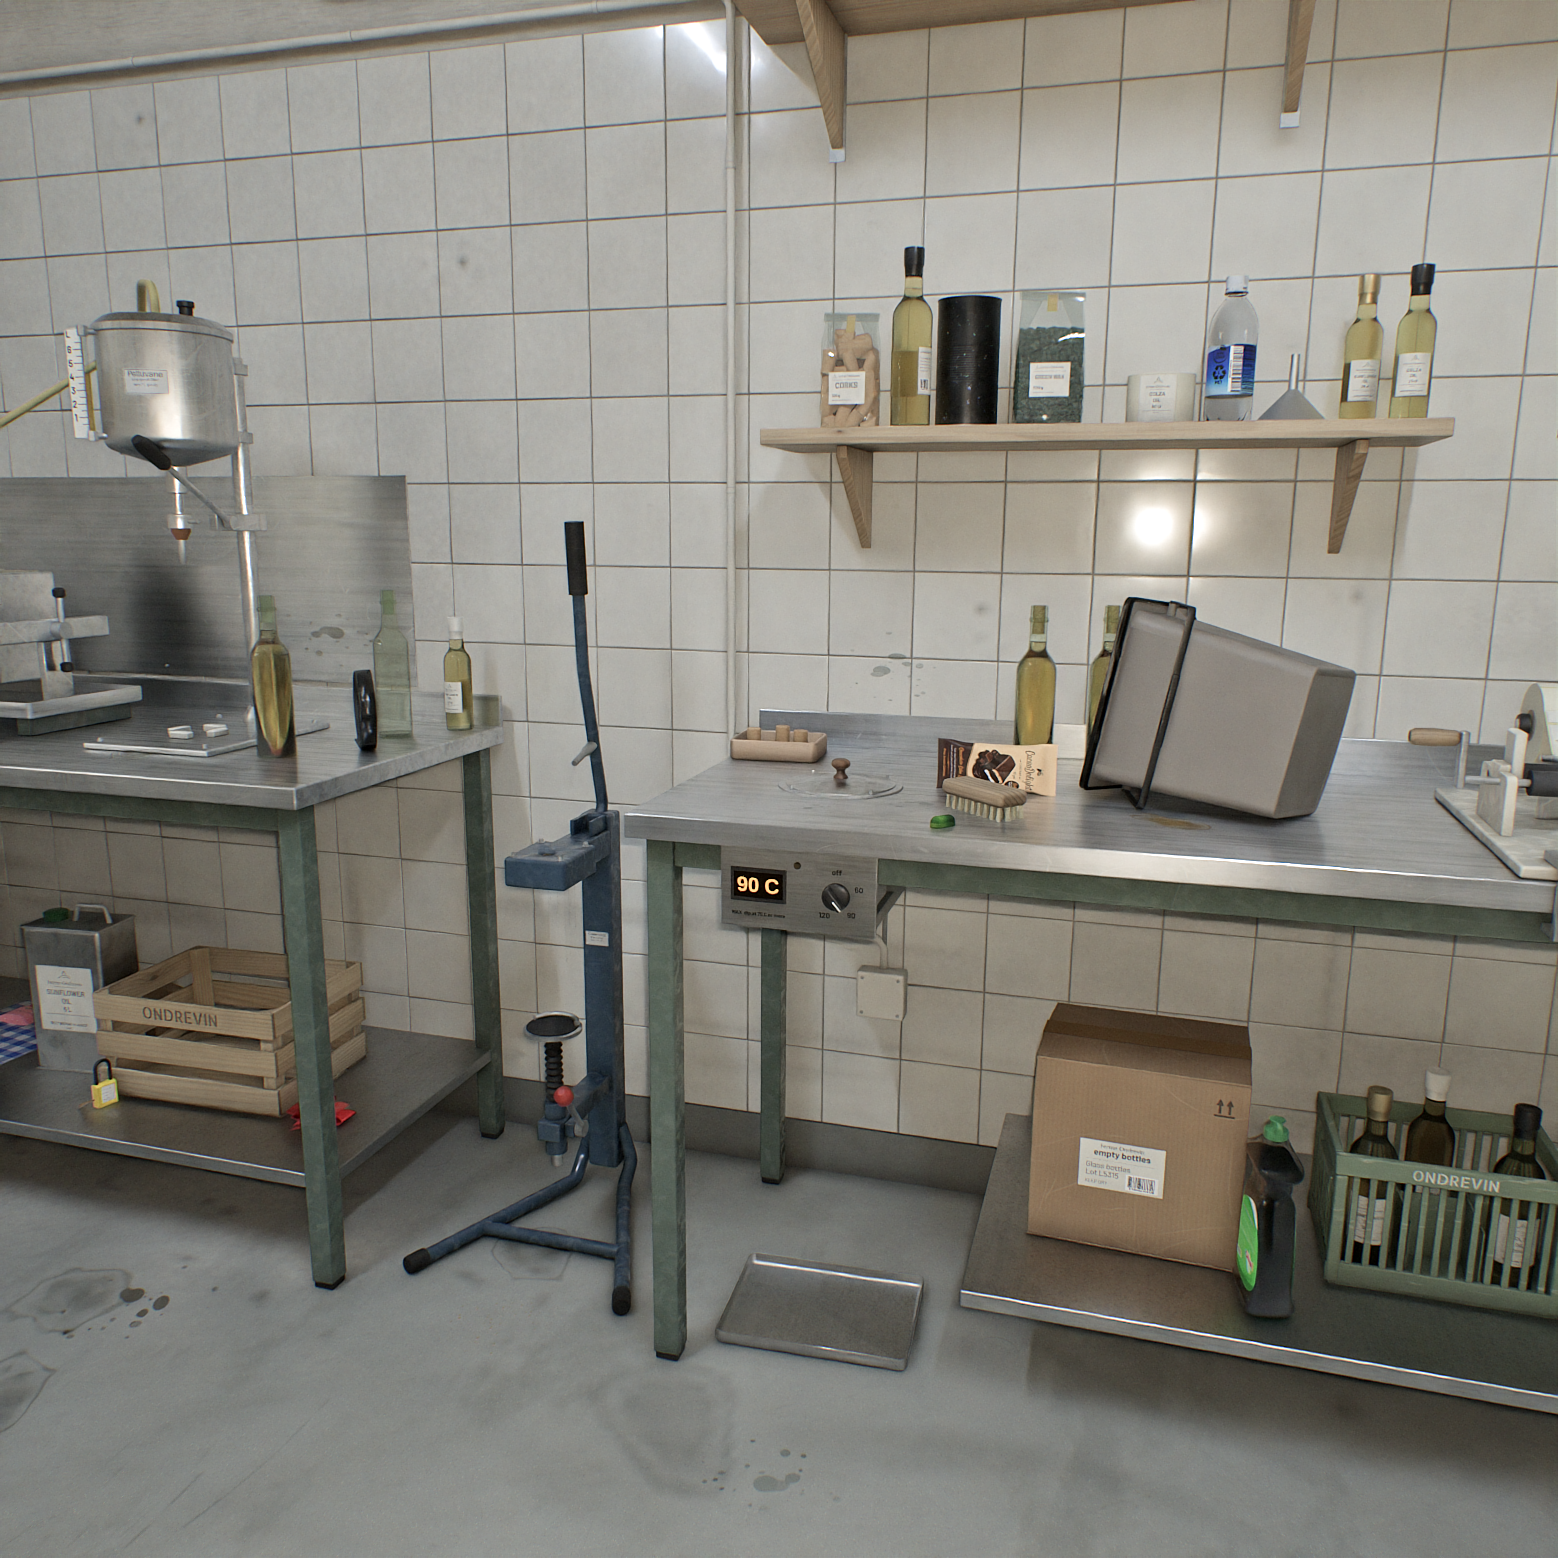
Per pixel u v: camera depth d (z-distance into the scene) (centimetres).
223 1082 222.8
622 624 234.4
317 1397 179.5
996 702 217.5
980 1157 234.0
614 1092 233.1
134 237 248.4
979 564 213.5
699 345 220.1
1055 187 198.8
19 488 267.8
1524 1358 159.4
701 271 217.5
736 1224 224.9
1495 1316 167.9
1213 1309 168.9
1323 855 149.5
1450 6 179.6
